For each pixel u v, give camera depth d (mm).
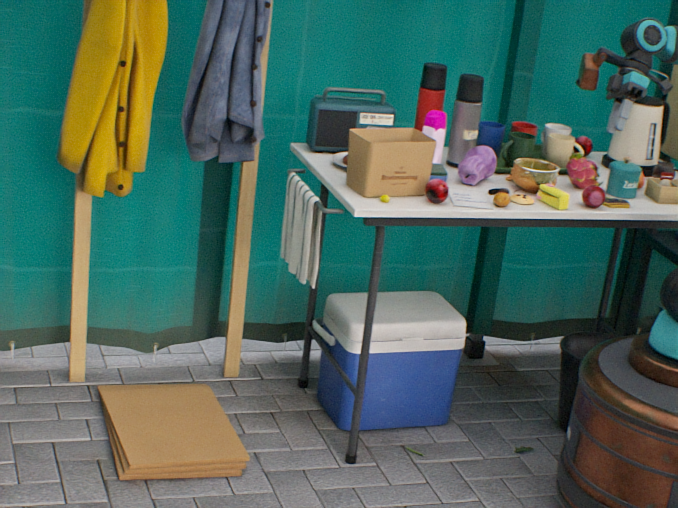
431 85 3717
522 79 3987
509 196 3508
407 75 3950
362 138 3321
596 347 3434
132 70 3475
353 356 3708
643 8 4101
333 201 4101
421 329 3737
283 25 3804
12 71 3657
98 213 3866
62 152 3546
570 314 4517
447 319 3778
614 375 3269
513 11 3990
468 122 3648
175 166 3860
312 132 3673
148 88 3556
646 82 2896
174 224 3939
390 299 3876
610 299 4543
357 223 4126
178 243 3979
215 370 4102
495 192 3502
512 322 4452
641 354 3289
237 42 3497
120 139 3526
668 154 4049
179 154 3849
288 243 3628
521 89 4000
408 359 3765
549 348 4547
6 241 3855
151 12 3443
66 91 3697
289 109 3920
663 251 4122
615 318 4583
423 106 3746
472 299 4313
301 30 3824
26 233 3855
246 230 3873
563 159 3774
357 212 3264
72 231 3878
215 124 3614
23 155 3759
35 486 3346
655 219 3526
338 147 3697
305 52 3859
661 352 3279
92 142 3518
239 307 3973
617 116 2957
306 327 3973
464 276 4366
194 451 3532
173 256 3986
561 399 3930
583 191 3481
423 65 3948
